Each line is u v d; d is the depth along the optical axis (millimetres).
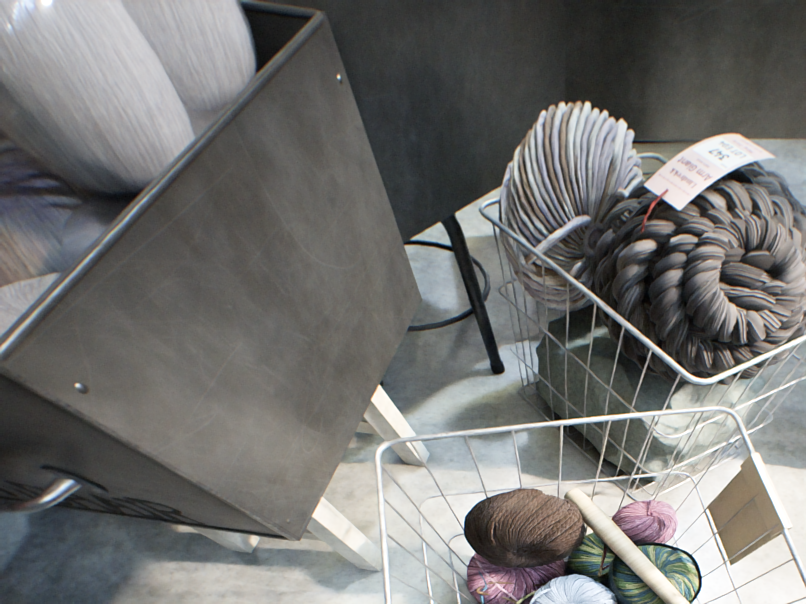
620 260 424
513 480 736
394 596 653
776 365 862
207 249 246
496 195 1007
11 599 622
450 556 565
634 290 434
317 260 327
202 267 246
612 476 749
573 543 504
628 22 491
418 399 786
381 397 573
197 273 244
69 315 193
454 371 813
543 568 567
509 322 866
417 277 897
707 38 511
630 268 421
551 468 748
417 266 909
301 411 348
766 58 534
